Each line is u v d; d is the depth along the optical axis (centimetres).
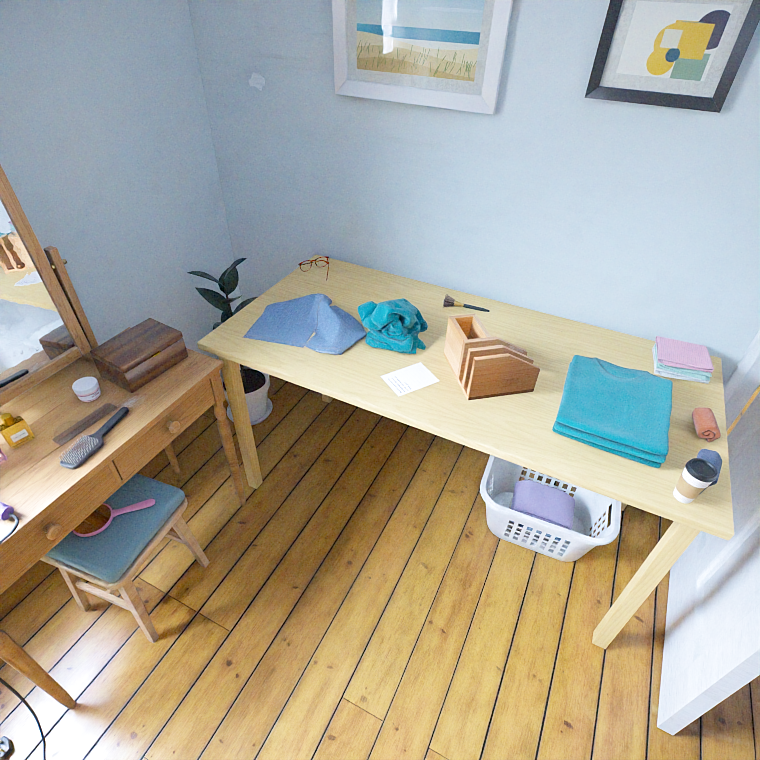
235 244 234.7
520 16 135.7
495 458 199.3
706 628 143.2
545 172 155.8
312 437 236.1
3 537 107.8
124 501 152.5
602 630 159.8
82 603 167.2
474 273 187.3
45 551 121.7
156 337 151.3
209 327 240.1
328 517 202.2
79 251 167.9
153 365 149.0
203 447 229.6
